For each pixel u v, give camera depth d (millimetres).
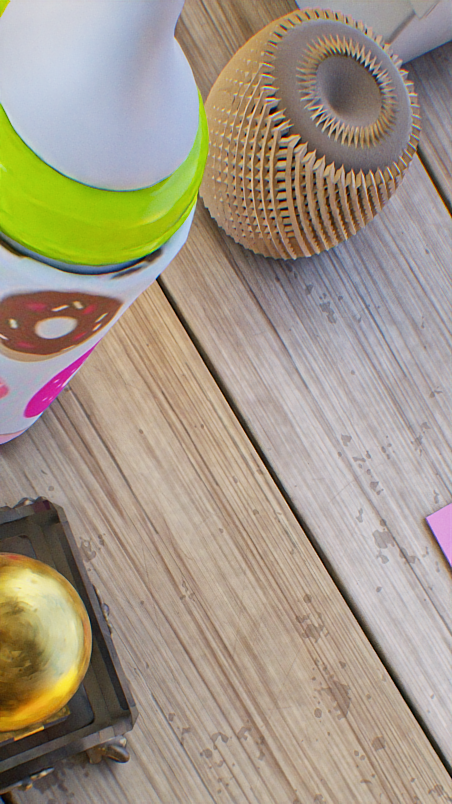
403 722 445
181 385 435
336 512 454
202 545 423
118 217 246
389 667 450
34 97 231
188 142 249
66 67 228
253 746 413
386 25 473
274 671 424
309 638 434
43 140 234
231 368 447
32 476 398
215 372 445
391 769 437
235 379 446
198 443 432
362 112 417
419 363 492
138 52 223
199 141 259
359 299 484
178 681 405
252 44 411
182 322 446
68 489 403
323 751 426
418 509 473
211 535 425
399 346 489
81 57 226
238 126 410
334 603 443
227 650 417
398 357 487
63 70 228
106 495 409
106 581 401
